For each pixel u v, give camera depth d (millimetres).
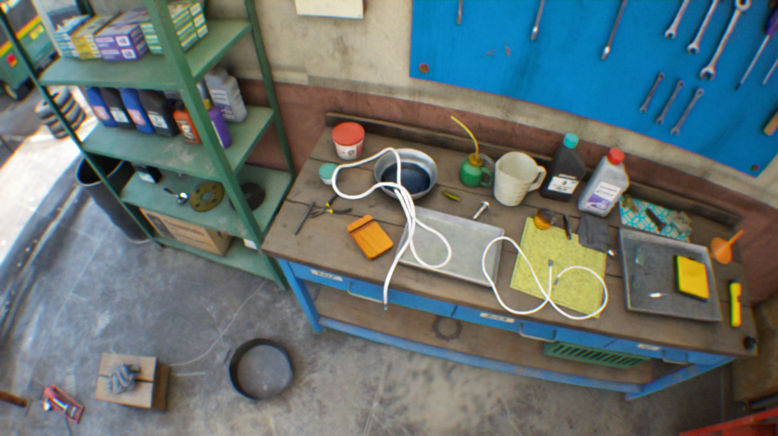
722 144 852
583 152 1126
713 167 947
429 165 1169
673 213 1072
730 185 964
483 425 1487
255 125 1307
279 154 1614
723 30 606
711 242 1022
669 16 658
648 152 1022
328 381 1623
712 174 969
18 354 1573
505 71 974
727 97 734
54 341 1654
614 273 989
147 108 1190
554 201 1144
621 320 903
